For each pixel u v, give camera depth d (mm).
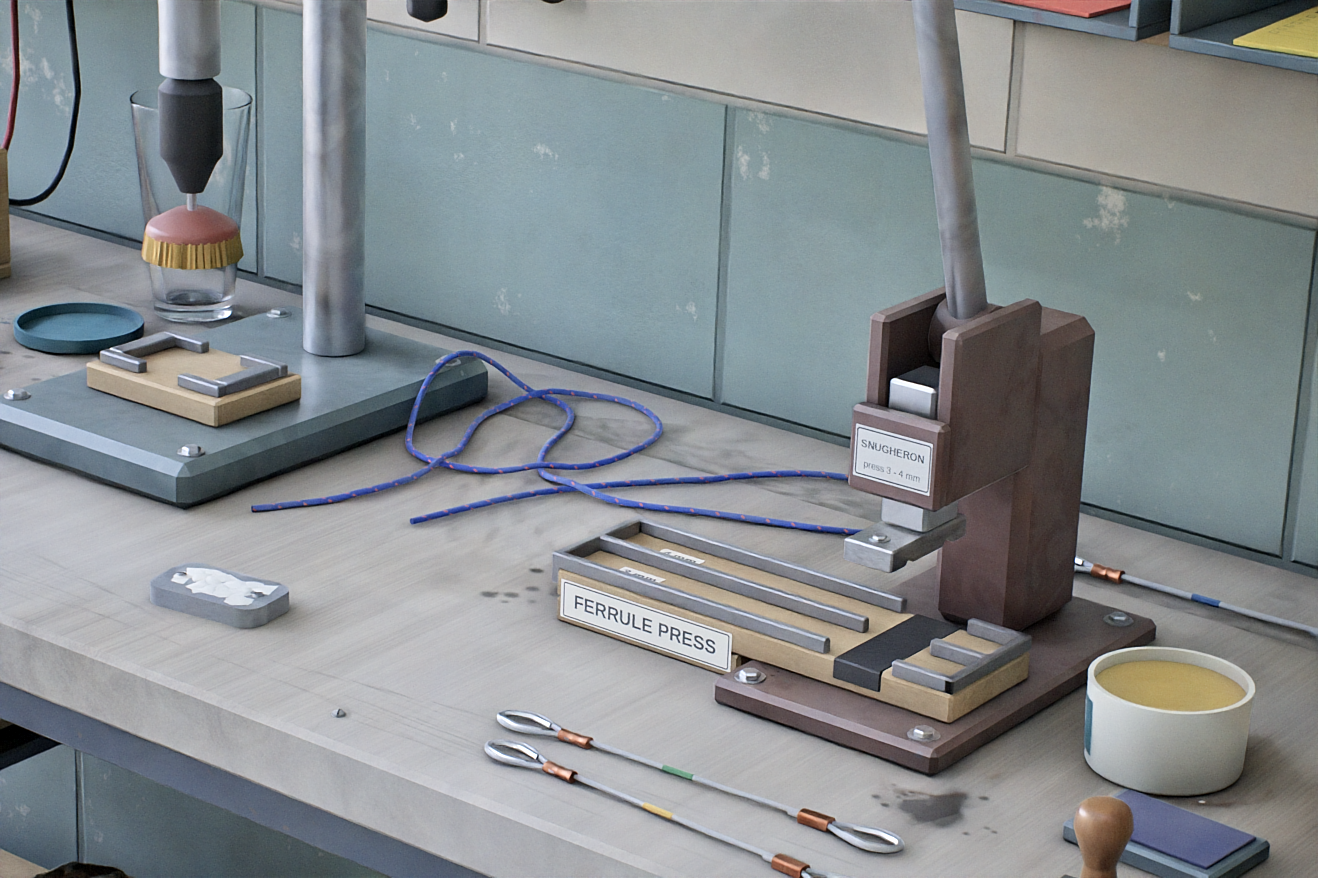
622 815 1658
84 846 2848
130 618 1878
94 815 2828
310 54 2187
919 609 1896
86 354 2340
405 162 2406
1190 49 1779
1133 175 2028
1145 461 2076
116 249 2598
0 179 2479
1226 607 1947
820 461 2182
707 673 1835
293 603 1909
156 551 1980
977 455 1762
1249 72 1961
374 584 1943
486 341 2401
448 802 1683
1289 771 1740
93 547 1982
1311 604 1970
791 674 1798
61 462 2100
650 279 2290
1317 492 2005
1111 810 1543
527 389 2280
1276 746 1770
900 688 1755
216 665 1819
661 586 1844
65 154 2562
